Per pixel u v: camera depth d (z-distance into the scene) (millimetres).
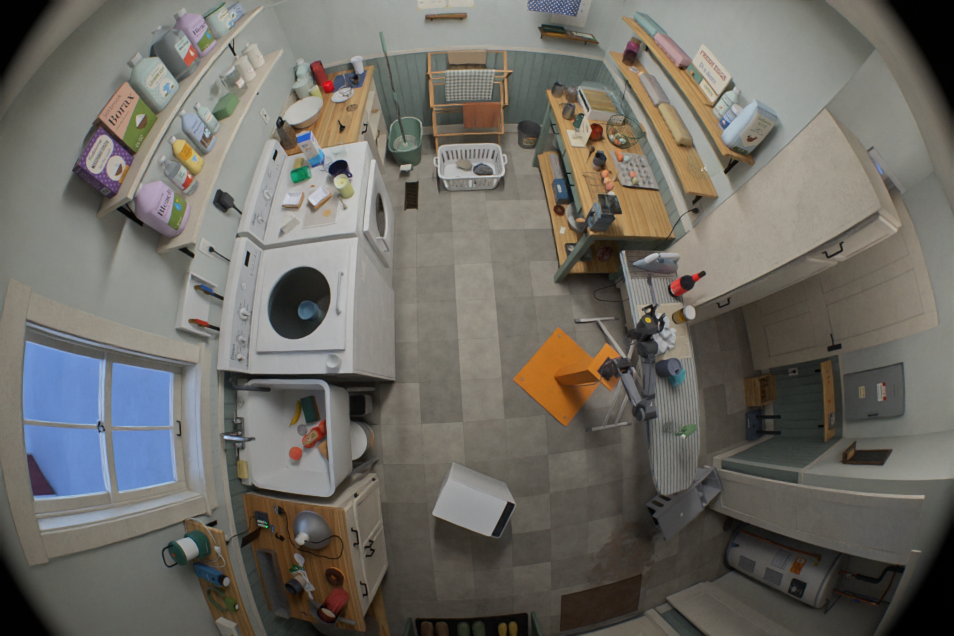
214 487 995
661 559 1818
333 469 1257
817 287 1420
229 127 968
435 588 1801
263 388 1407
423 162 2690
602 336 2300
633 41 1273
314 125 1723
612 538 1899
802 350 1610
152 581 434
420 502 1987
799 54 388
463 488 1601
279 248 1468
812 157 554
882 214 330
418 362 2241
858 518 459
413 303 2349
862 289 963
